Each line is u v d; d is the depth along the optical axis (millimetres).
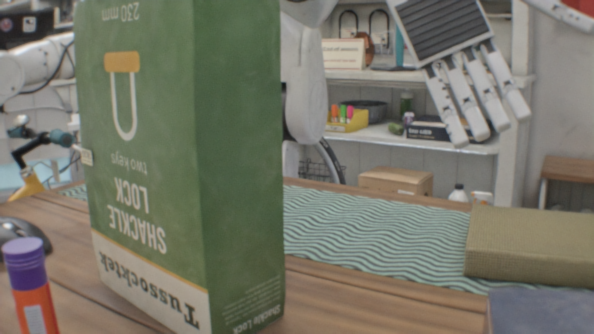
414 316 390
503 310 265
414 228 582
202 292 332
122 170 377
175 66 306
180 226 334
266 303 374
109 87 370
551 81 2232
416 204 673
